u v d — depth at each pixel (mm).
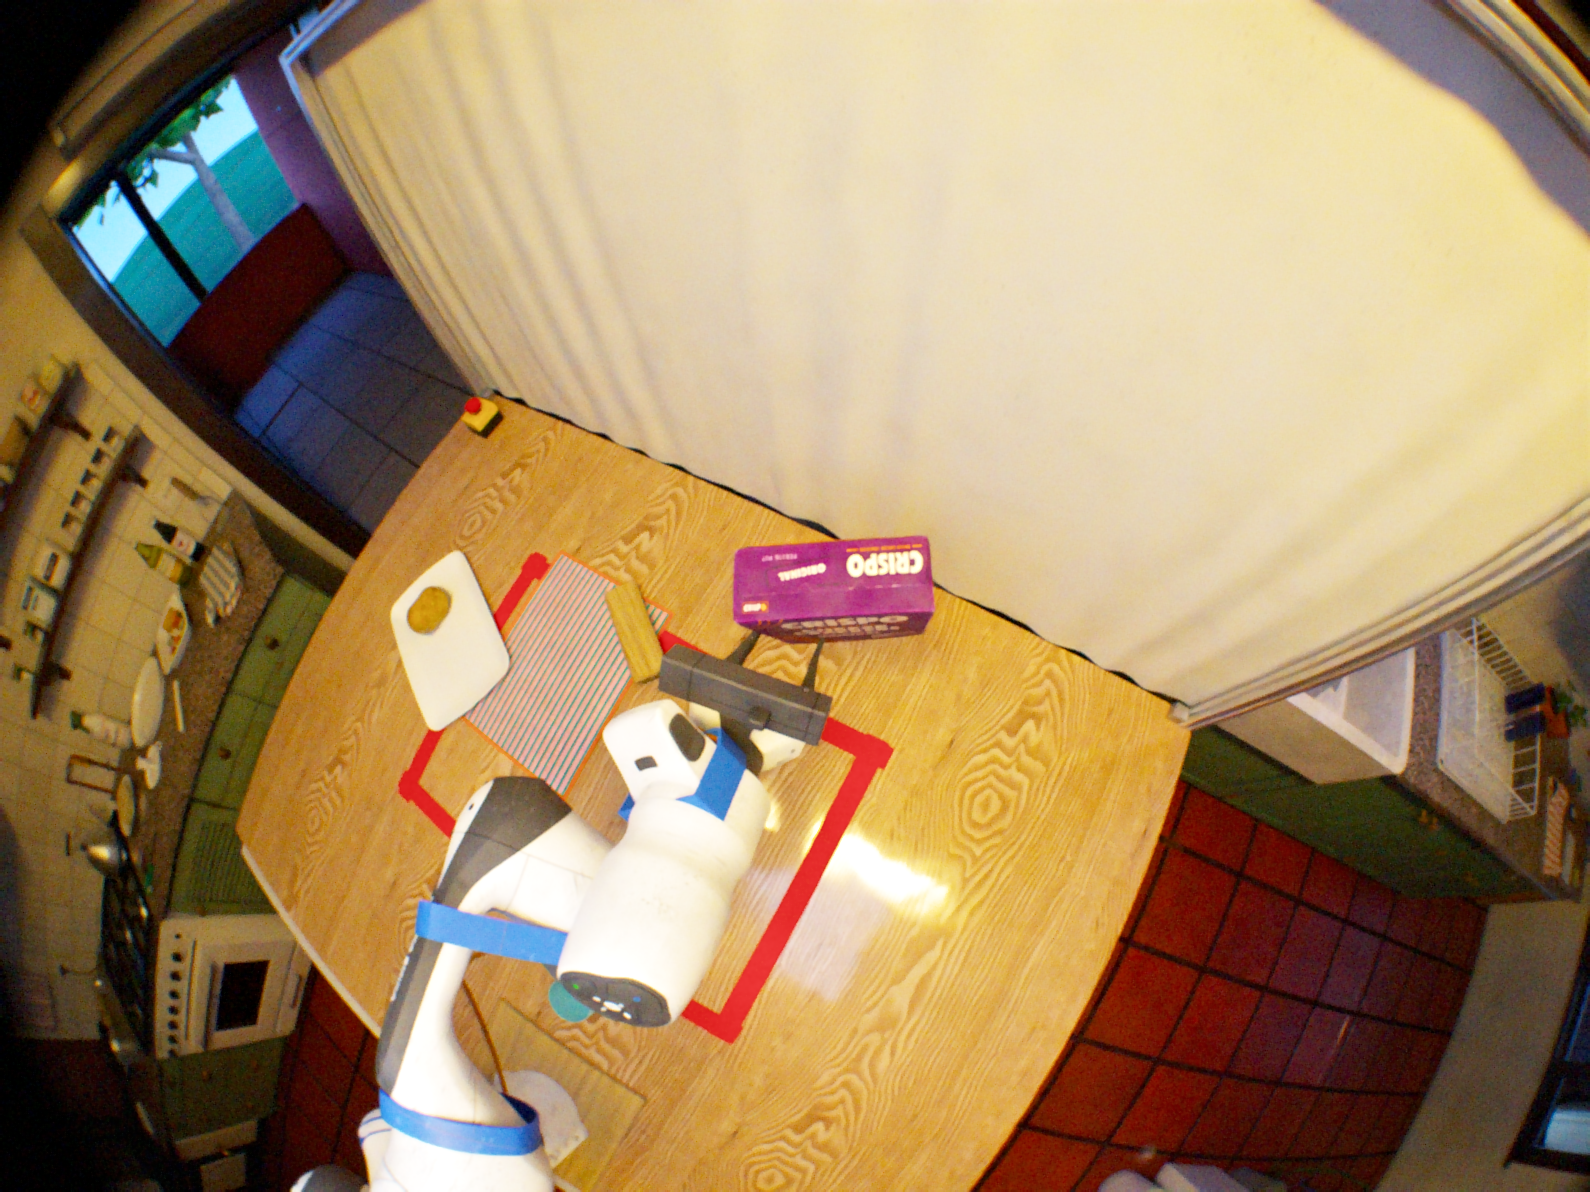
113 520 507
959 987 701
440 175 469
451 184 481
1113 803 803
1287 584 497
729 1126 602
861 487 792
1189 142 211
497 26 240
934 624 905
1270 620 553
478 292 725
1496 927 1152
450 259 656
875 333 517
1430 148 101
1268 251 245
